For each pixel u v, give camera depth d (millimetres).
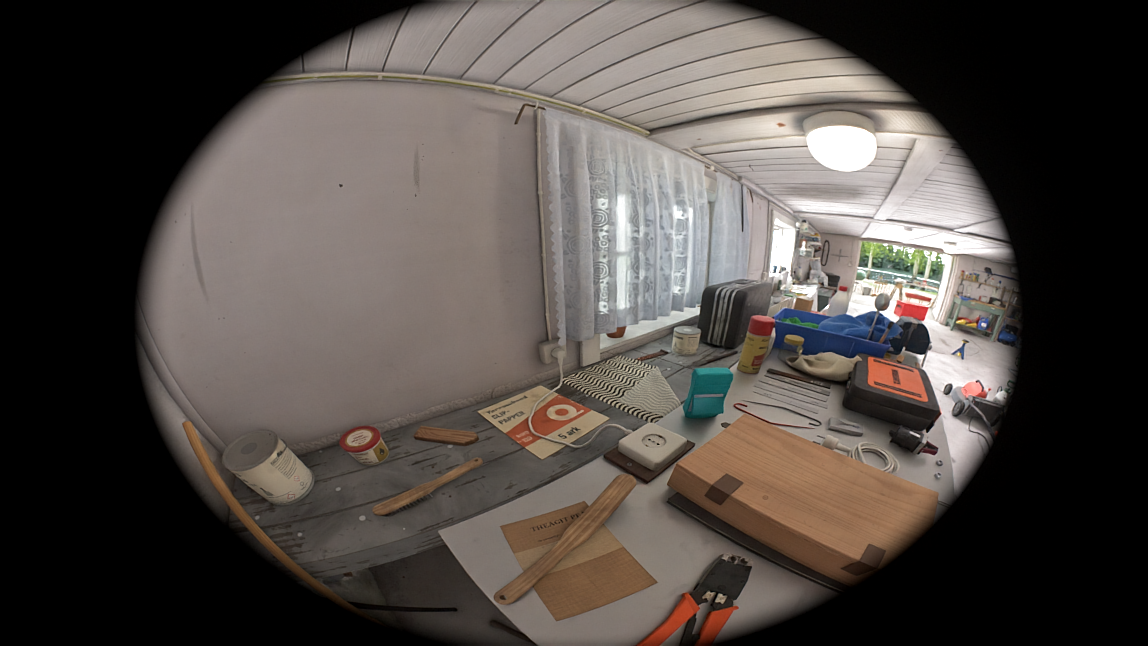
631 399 806
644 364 1043
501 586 175
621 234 1268
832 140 443
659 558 218
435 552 669
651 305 1015
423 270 591
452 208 581
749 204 1659
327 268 450
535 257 773
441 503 408
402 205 507
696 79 427
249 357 368
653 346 1220
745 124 627
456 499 424
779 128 597
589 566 210
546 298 832
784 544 176
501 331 780
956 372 1463
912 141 366
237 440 299
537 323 852
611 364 1048
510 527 273
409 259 562
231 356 337
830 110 387
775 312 1449
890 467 255
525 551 233
